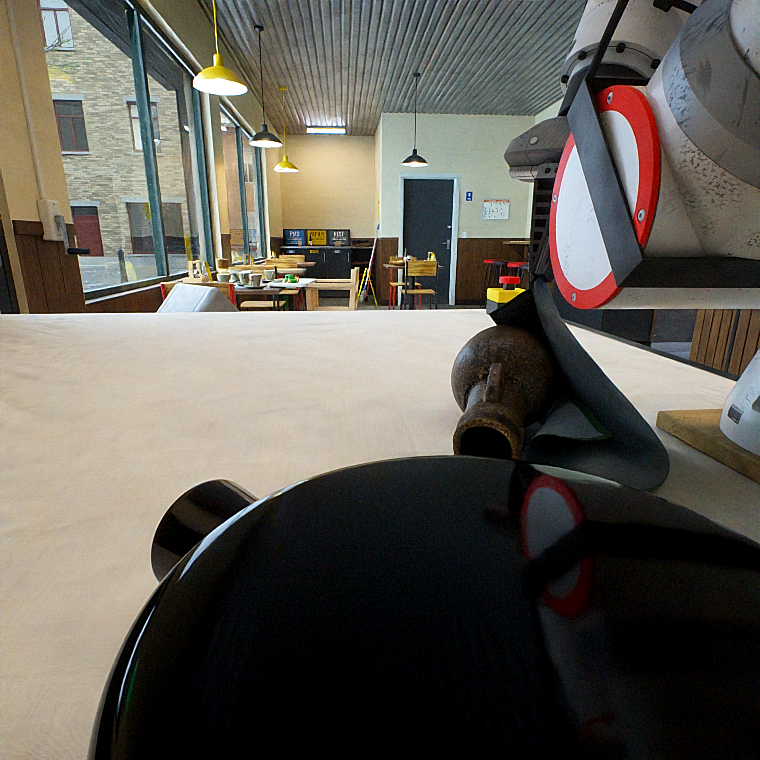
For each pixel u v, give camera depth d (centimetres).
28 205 178.2
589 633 10.1
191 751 8.0
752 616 10.8
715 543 13.6
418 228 792.1
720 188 20.2
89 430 38.7
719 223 21.4
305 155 899.5
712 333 360.4
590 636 10.1
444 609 10.8
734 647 9.9
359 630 10.3
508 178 773.9
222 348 68.4
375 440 36.9
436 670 9.3
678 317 471.1
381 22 434.3
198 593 11.6
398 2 396.2
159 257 331.1
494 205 782.4
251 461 33.3
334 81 597.6
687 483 30.5
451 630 10.2
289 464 32.9
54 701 15.9
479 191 776.0
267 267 404.9
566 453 32.2
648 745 7.9
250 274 307.4
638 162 22.6
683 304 26.6
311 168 906.4
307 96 653.8
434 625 10.3
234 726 8.3
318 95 649.2
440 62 528.3
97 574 22.0
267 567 12.4
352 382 52.1
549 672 9.2
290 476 31.2
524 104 693.4
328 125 816.7
